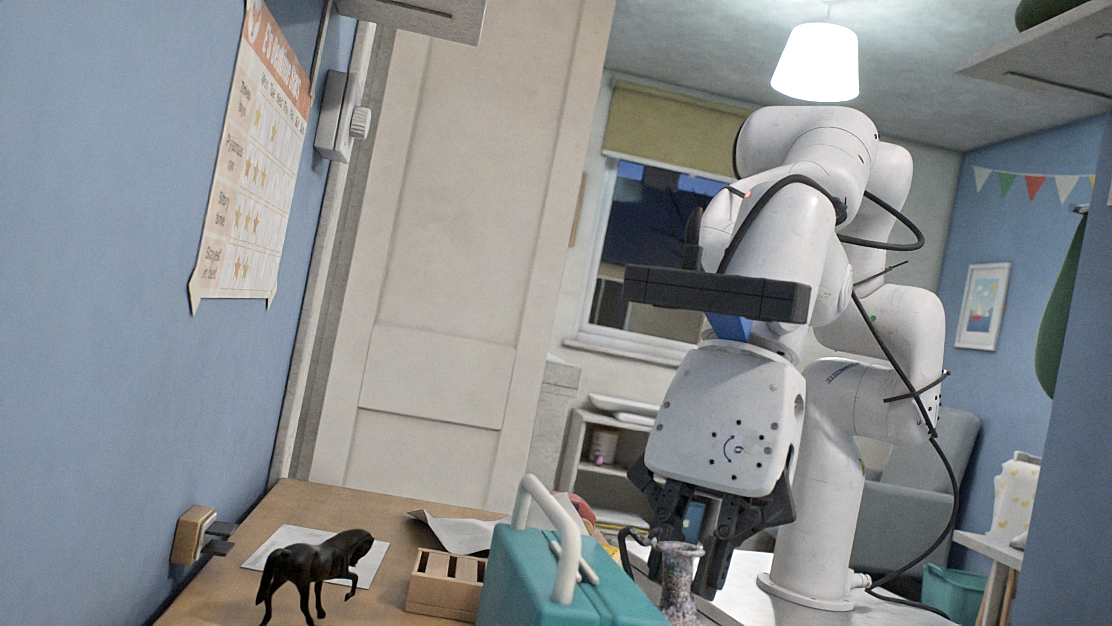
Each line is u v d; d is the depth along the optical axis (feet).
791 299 1.864
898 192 3.398
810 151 2.870
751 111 15.301
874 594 4.056
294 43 2.510
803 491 3.821
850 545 3.827
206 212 1.942
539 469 7.437
